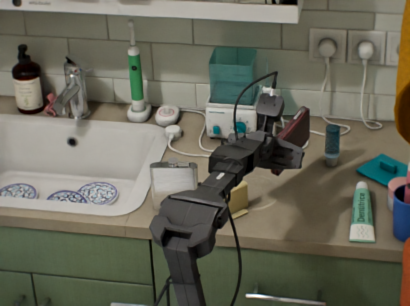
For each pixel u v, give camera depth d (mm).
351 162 2133
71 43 2323
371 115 2276
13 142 2342
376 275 1925
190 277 1529
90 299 2108
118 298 2091
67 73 2265
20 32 2334
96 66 2346
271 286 1993
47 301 2120
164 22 2245
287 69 2252
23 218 2013
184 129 2273
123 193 2279
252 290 2009
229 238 1938
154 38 2273
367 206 1959
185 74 2311
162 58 2299
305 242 1907
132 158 2296
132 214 2003
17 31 2334
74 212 2011
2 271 2113
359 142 2199
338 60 2204
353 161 2136
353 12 2144
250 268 1977
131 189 2292
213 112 2183
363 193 1980
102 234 1996
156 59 2303
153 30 2262
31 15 2302
